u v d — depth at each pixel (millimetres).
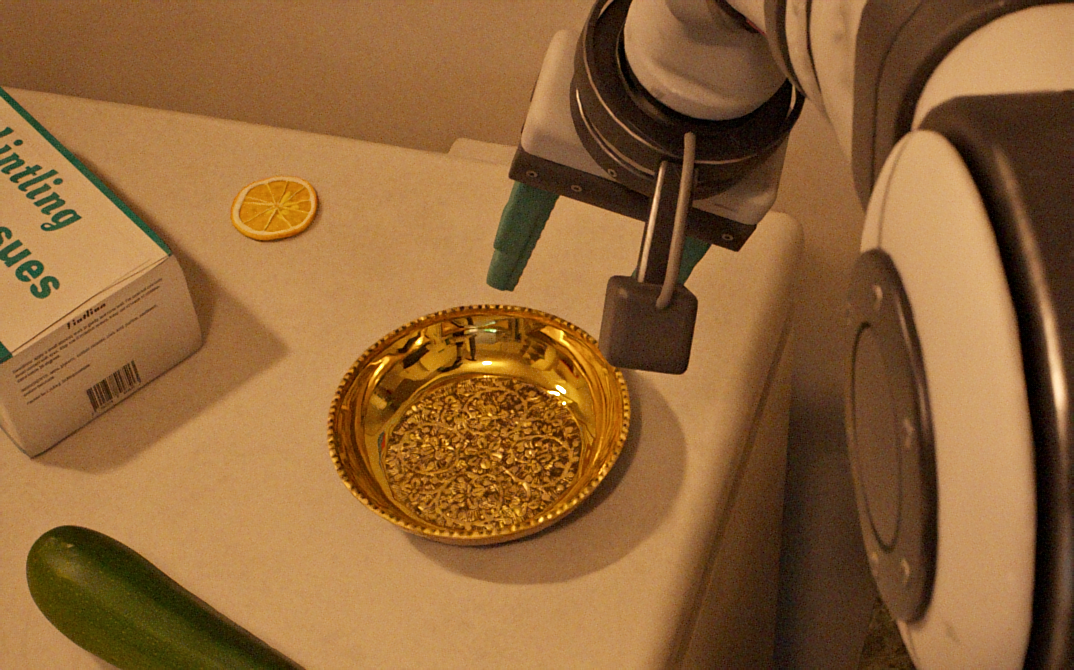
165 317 862
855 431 196
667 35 457
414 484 839
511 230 601
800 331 1141
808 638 1429
